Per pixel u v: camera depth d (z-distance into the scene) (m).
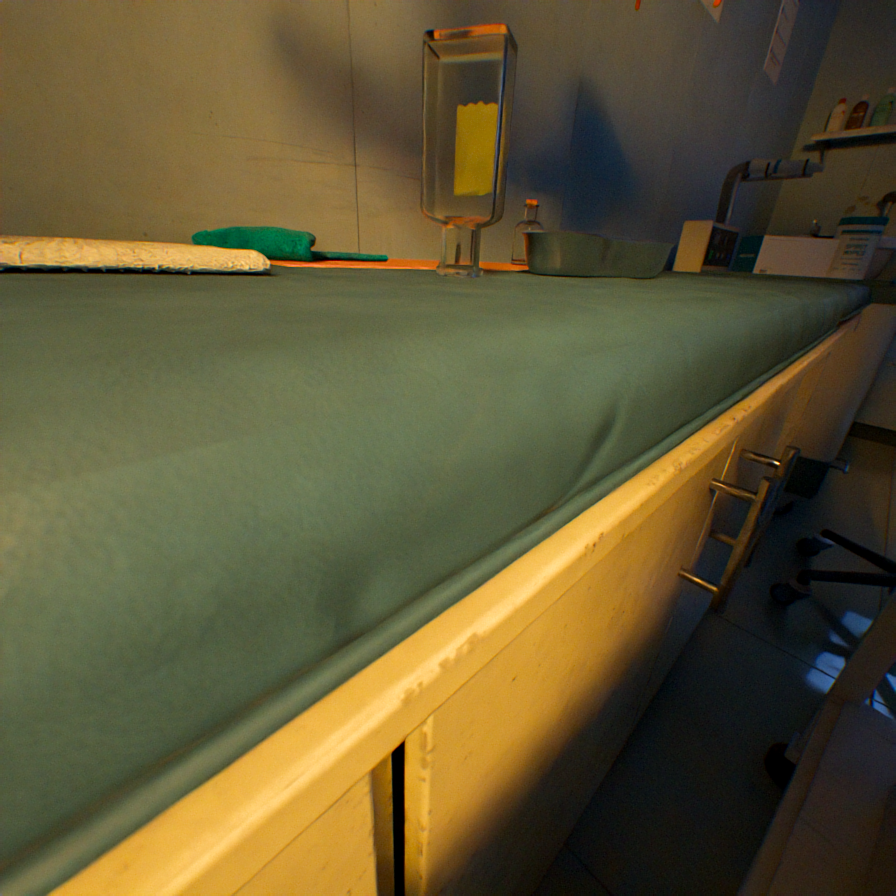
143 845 0.067
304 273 0.252
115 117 0.465
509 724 0.194
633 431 0.140
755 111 1.735
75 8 0.420
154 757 0.055
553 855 0.437
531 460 0.099
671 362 0.155
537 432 0.100
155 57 0.471
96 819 0.050
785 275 1.141
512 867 0.308
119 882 0.063
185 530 0.051
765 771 0.650
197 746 0.058
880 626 0.492
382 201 0.717
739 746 0.682
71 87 0.435
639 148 1.219
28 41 0.407
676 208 1.518
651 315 0.168
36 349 0.061
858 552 1.005
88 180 0.466
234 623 0.056
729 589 0.366
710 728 0.706
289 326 0.088
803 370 0.454
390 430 0.072
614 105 1.073
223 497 0.054
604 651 0.285
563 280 0.340
